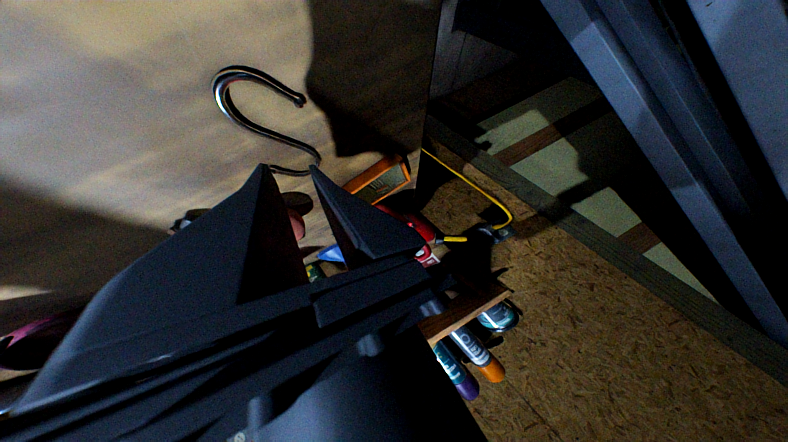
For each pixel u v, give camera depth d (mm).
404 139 189
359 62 99
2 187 73
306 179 166
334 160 162
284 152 127
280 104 98
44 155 71
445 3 623
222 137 98
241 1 62
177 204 121
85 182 85
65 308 158
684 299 500
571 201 767
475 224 618
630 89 345
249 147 111
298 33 77
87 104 65
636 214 724
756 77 208
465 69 947
